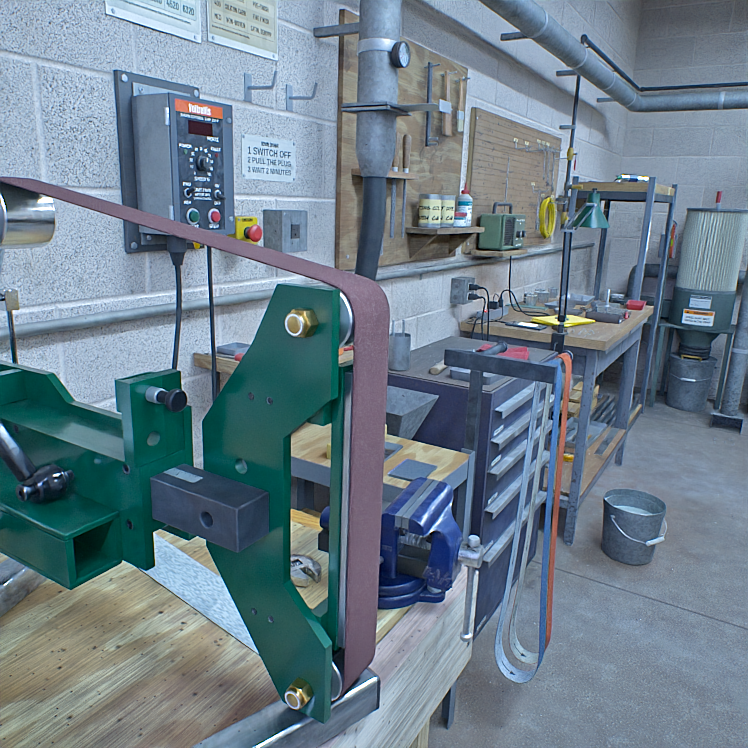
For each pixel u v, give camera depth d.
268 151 1.552
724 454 3.803
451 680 0.834
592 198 2.604
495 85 2.649
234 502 0.496
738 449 3.893
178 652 0.682
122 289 1.265
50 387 0.653
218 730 0.584
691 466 3.604
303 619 0.527
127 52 1.189
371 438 0.517
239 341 1.578
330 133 1.753
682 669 1.996
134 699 0.616
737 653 2.078
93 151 1.163
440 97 2.219
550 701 1.847
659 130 4.751
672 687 1.919
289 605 0.533
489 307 2.843
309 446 1.574
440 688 0.801
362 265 1.668
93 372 1.239
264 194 1.569
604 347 2.426
